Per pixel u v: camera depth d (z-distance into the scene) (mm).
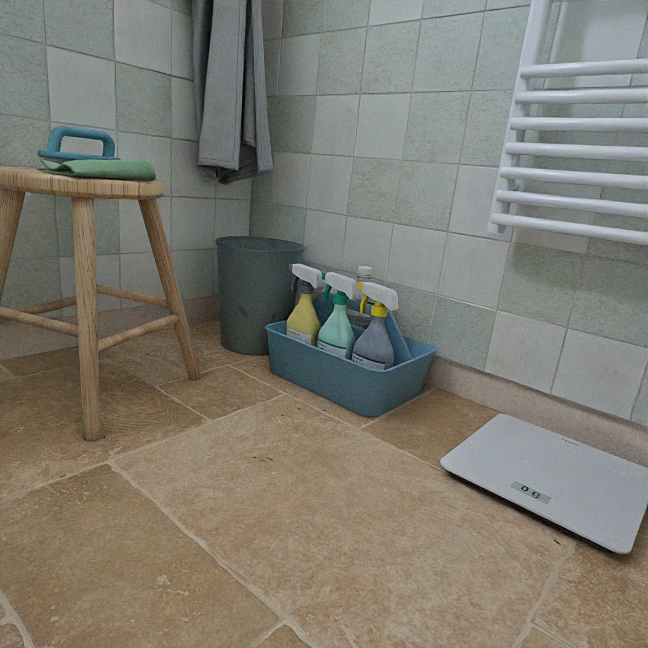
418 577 629
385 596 595
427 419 1057
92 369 840
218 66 1168
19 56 990
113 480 754
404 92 1144
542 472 854
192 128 1324
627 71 784
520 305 1048
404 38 1121
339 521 716
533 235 1007
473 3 1010
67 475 756
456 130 1077
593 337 964
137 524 670
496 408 1133
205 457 838
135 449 841
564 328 997
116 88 1148
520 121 897
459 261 1122
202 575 598
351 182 1282
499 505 791
